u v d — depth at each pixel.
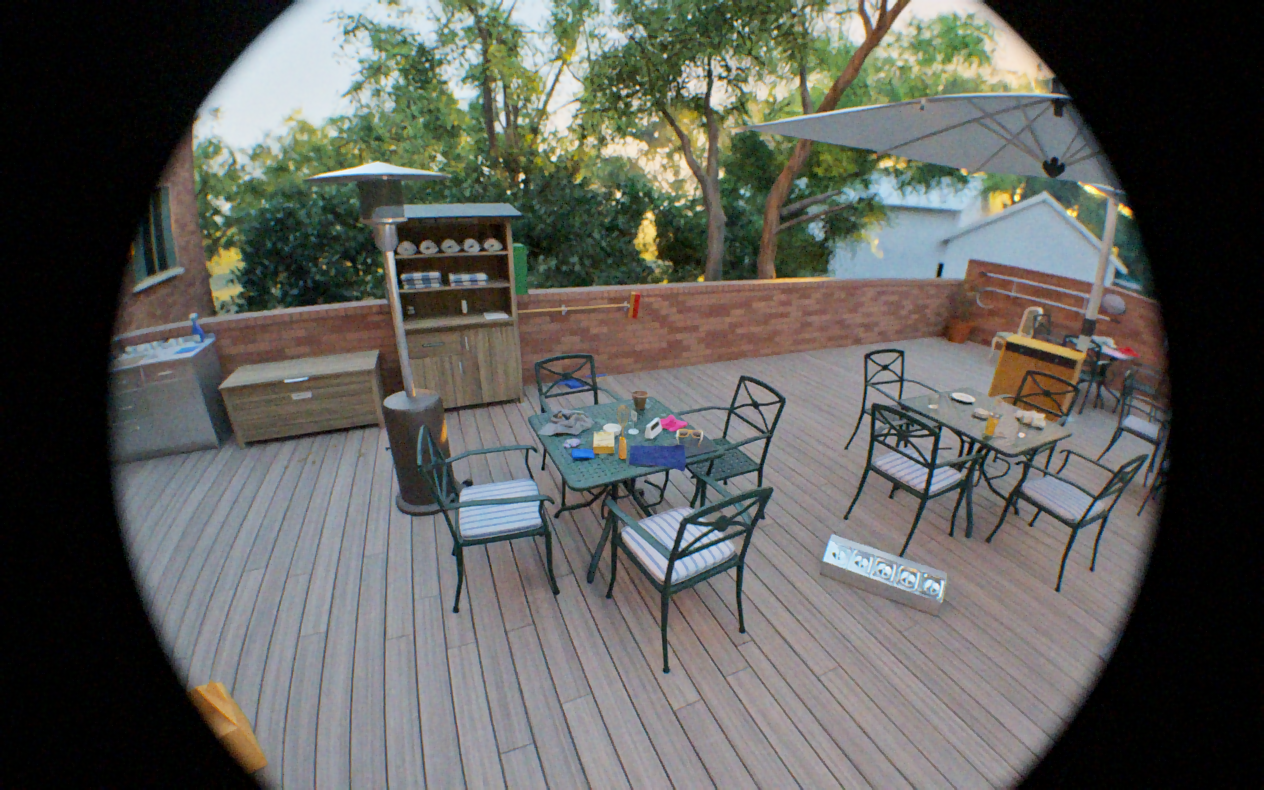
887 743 1.728
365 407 4.120
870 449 2.945
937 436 2.429
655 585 2.013
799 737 1.776
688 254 12.265
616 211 11.039
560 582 2.572
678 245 12.943
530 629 2.269
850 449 4.106
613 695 1.956
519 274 4.418
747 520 2.070
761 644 2.217
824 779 1.611
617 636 2.250
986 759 1.599
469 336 4.382
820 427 4.514
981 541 2.919
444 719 1.804
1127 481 2.331
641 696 1.955
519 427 4.345
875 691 1.958
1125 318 5.594
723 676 2.063
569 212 8.900
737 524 1.944
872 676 2.032
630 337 5.654
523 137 7.829
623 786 1.600
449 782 1.568
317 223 9.232
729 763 1.685
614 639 2.233
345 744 1.648
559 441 2.576
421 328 4.118
